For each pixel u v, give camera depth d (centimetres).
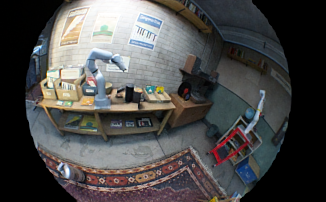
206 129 179.4
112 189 27.9
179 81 142.3
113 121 105.5
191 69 106.7
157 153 100.3
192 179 59.9
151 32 77.3
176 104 127.7
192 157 100.2
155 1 48.4
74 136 60.7
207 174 64.1
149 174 65.4
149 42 84.6
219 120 161.7
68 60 44.3
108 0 25.5
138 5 47.2
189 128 171.3
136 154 89.6
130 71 97.0
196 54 123.3
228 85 144.4
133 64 93.5
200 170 74.3
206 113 187.9
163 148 111.3
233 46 110.3
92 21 36.4
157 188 46.6
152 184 51.7
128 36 70.4
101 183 28.4
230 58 128.8
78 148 50.8
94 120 90.1
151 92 114.8
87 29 39.5
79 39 40.6
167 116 110.0
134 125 114.6
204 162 89.3
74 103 47.9
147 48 88.4
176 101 128.1
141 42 80.9
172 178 63.3
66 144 39.0
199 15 61.7
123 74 94.9
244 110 100.3
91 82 72.9
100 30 49.8
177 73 130.4
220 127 154.9
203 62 141.6
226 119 143.2
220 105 164.6
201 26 81.5
